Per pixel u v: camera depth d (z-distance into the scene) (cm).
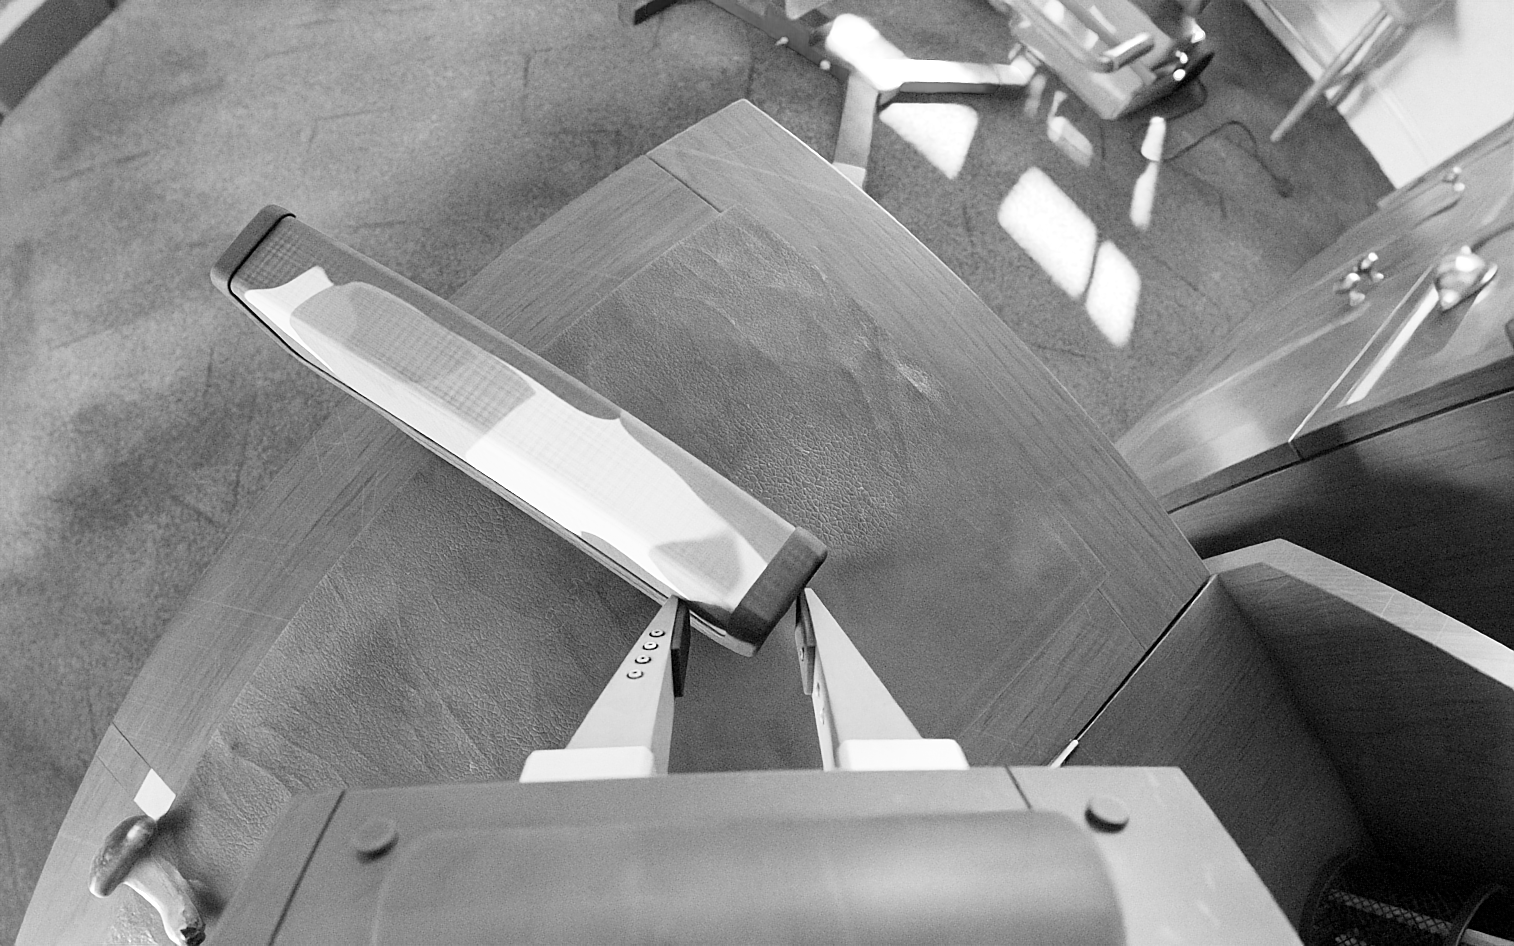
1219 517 50.4
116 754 18.5
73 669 67.7
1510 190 36.9
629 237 20.0
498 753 22.7
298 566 19.6
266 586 19.3
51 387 56.1
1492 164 47.7
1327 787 32.0
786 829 6.2
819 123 79.7
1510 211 32.4
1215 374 79.4
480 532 21.1
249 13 47.2
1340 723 28.9
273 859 6.8
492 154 69.2
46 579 63.2
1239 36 89.6
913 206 86.4
